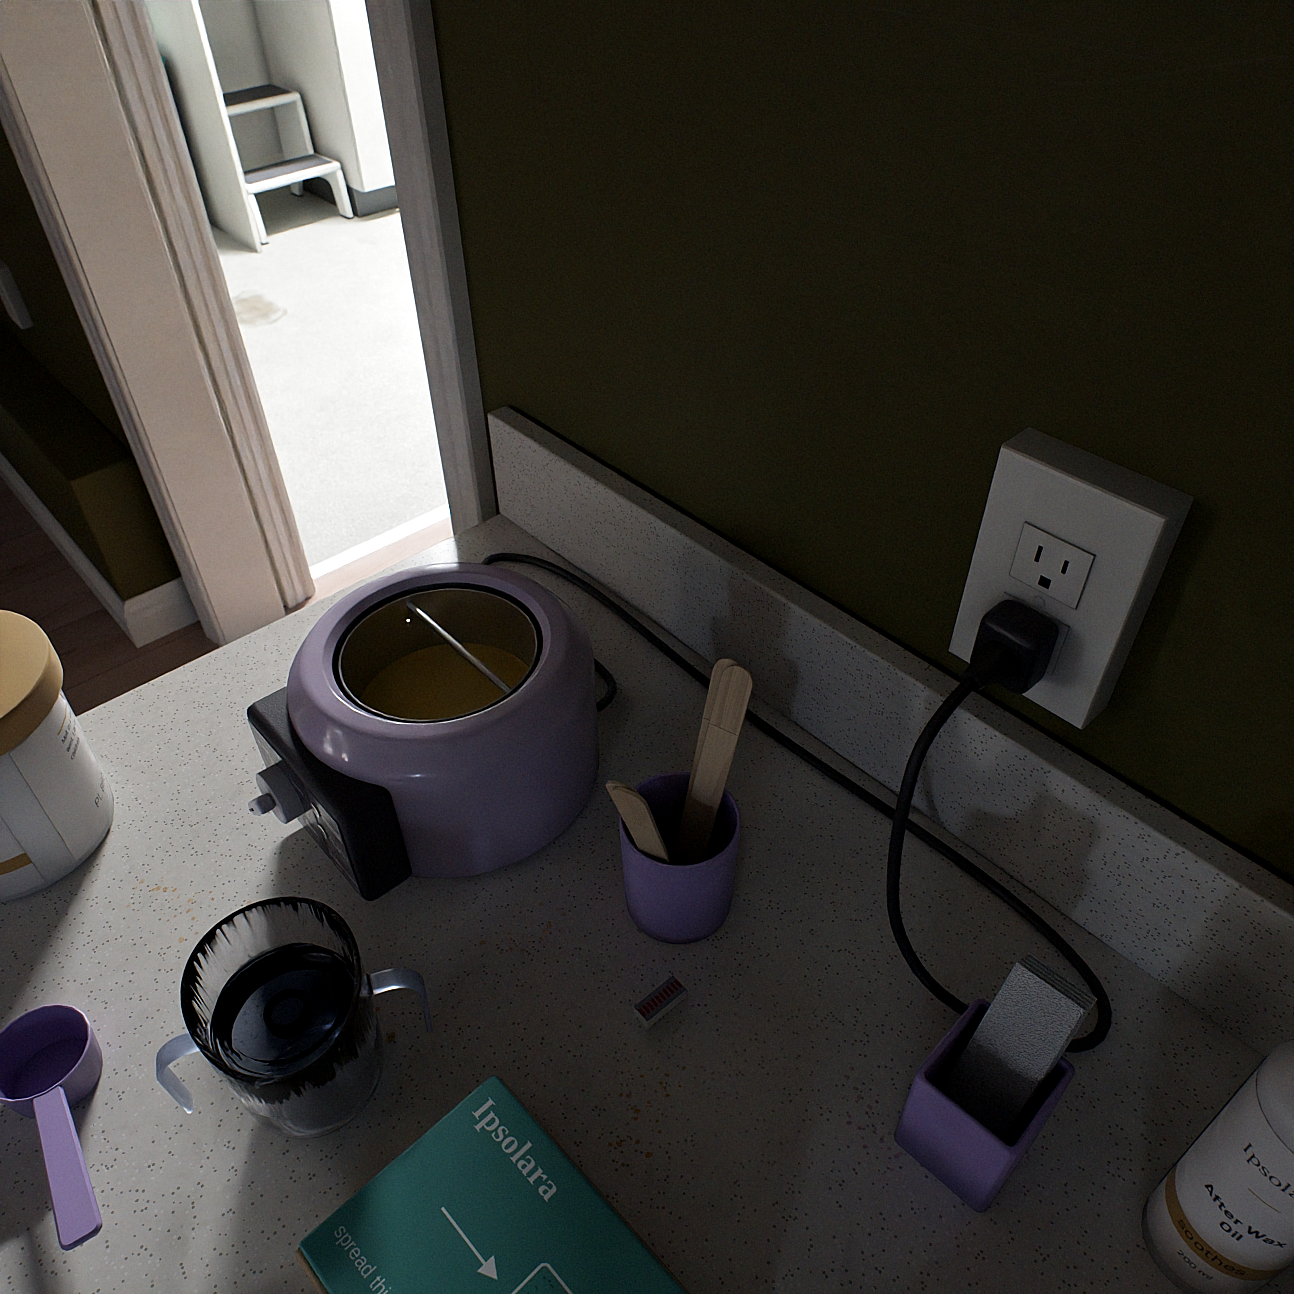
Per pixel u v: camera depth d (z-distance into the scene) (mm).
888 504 524
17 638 523
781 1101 464
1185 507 399
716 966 515
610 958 518
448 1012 497
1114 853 488
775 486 583
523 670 589
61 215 1478
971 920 533
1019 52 373
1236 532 394
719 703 489
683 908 498
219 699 659
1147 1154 445
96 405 1923
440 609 588
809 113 452
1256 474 379
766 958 518
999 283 421
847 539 559
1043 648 440
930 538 513
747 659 646
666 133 521
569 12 533
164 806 594
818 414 532
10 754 497
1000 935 527
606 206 582
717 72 479
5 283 1955
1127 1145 448
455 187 687
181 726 642
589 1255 387
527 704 503
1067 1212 428
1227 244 350
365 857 504
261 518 1982
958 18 384
